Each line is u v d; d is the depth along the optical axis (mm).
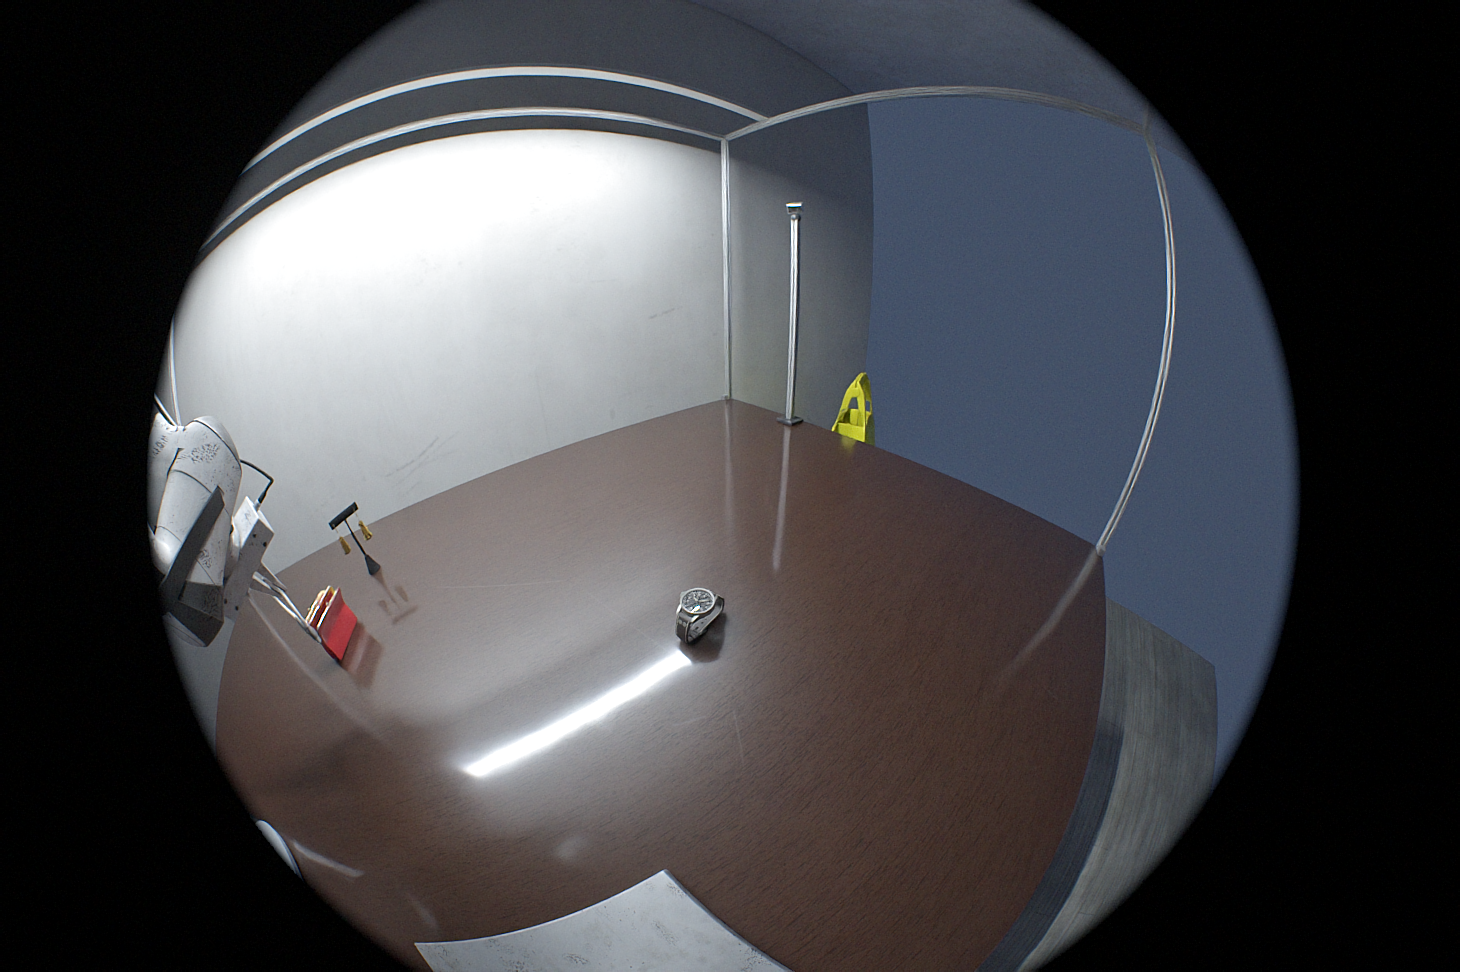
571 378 964
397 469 682
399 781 179
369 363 534
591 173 697
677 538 596
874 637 406
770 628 431
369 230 373
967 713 288
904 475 776
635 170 770
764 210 1138
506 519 641
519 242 682
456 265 598
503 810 201
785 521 633
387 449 645
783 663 384
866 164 1379
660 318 1079
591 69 333
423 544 556
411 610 409
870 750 277
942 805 203
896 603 452
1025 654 334
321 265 311
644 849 195
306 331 355
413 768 202
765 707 335
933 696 319
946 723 285
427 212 466
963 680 328
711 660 391
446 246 553
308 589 377
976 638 377
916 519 624
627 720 319
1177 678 496
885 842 185
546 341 865
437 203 472
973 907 84
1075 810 386
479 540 579
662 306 1064
